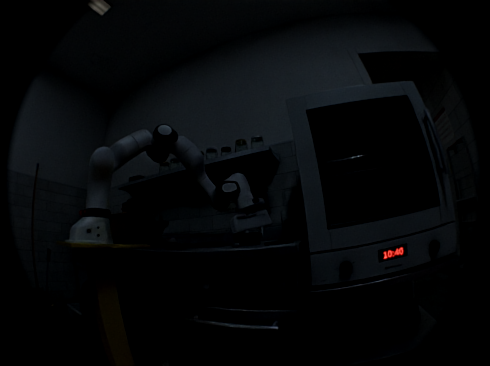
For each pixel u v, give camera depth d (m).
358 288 0.562
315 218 0.670
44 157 1.429
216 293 0.712
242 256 0.661
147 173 1.803
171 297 0.881
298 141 0.737
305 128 0.735
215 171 1.419
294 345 0.573
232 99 1.600
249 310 0.659
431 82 1.525
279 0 1.303
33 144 1.289
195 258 0.722
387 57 1.239
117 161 0.850
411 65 1.834
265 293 0.650
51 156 1.517
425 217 0.519
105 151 0.705
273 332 0.611
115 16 1.159
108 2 0.972
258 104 1.505
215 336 0.681
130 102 2.175
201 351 0.687
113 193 1.966
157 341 0.875
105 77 1.888
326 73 1.348
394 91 0.620
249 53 1.640
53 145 1.542
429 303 1.171
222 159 1.235
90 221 0.658
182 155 0.997
